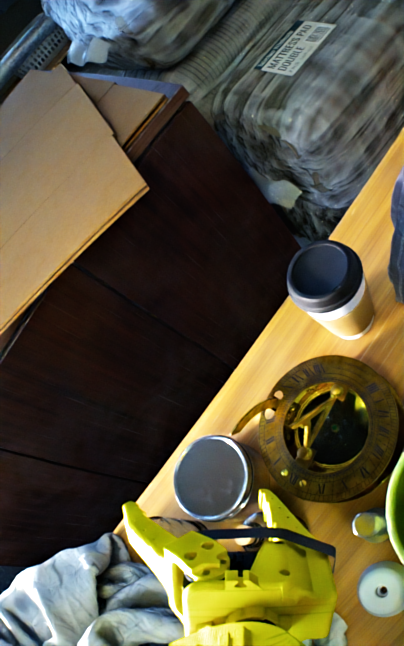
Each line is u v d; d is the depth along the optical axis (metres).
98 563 0.463
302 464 0.389
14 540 0.800
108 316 0.708
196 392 0.934
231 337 0.922
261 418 0.424
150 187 0.646
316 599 0.175
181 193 0.685
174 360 0.849
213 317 0.861
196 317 0.832
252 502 0.420
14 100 0.920
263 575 0.180
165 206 0.678
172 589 0.208
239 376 0.510
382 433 0.360
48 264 0.564
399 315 0.439
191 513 0.422
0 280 0.618
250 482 0.410
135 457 0.910
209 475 0.430
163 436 0.935
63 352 0.684
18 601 0.480
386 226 0.480
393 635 0.330
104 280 0.672
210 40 0.918
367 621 0.347
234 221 0.781
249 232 0.816
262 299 0.929
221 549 0.196
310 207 1.021
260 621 0.167
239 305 0.892
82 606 0.433
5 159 0.782
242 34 0.924
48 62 2.847
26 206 0.660
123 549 0.496
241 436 0.482
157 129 0.617
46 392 0.697
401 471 0.287
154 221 0.679
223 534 0.210
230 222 0.776
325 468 0.395
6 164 0.769
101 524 0.947
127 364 0.779
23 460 0.728
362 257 0.483
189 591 0.177
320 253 0.388
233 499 0.408
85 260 0.636
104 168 0.582
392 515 0.278
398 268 0.405
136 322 0.749
